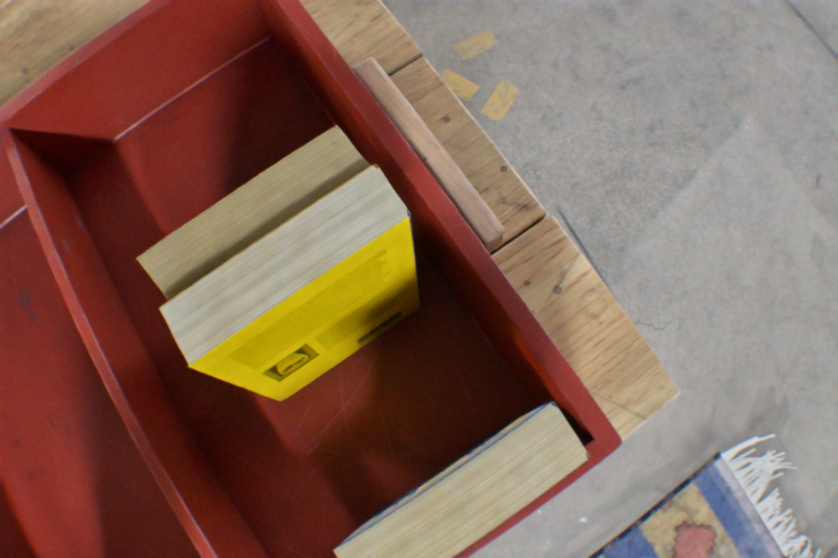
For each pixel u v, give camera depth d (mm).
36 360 465
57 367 463
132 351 432
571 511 1144
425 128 406
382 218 296
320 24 547
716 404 1186
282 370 384
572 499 1150
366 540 261
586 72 1382
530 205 499
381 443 445
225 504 415
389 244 311
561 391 354
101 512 433
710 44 1400
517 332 368
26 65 551
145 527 430
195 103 519
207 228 302
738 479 1141
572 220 1293
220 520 387
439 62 1395
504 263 487
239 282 290
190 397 456
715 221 1285
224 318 286
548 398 396
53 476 440
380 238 297
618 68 1384
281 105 516
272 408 453
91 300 409
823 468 1139
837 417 1165
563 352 468
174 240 300
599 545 1124
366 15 549
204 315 286
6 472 440
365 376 458
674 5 1430
